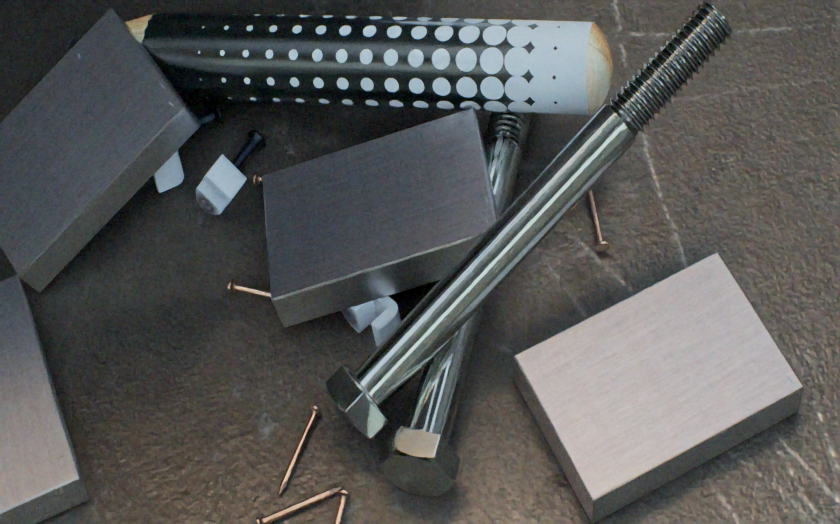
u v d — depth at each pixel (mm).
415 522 336
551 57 361
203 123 389
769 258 364
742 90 390
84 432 352
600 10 406
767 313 357
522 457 342
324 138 390
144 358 361
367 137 389
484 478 340
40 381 348
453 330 339
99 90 374
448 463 331
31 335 354
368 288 352
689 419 334
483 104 370
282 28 379
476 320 351
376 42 372
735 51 396
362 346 359
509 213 339
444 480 332
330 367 357
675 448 331
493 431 346
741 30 400
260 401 353
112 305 369
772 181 375
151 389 356
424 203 355
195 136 393
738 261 365
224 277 371
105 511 342
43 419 343
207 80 383
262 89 381
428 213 353
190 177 386
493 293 364
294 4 413
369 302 357
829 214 370
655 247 368
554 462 341
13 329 356
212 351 361
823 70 392
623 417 335
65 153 371
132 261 375
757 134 383
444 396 338
